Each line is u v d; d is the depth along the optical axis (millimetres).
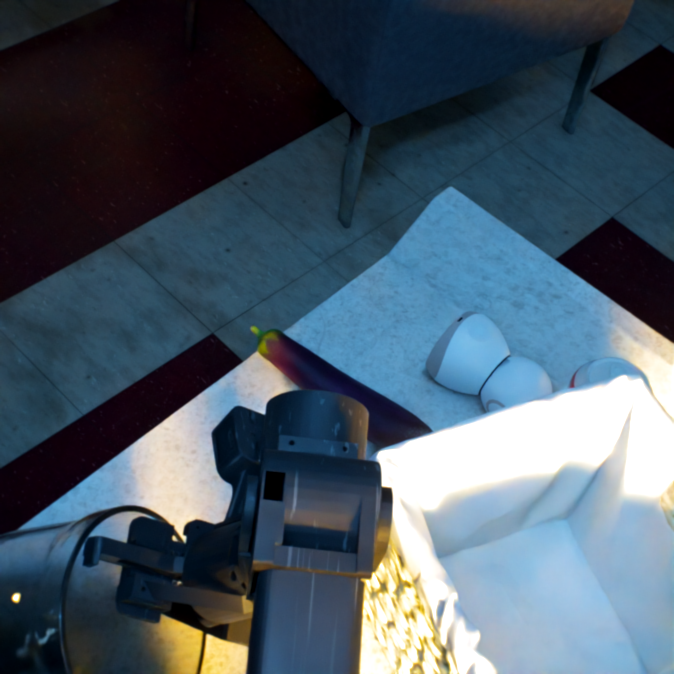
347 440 685
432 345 1283
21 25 2810
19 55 2744
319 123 2744
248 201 2558
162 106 2706
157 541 749
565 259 2580
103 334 2284
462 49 2292
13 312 2288
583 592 1094
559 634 1074
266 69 2837
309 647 558
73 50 2781
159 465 1144
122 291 2356
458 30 2241
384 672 1046
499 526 1084
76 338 2270
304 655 556
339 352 1260
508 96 2898
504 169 2733
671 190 2765
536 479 1047
